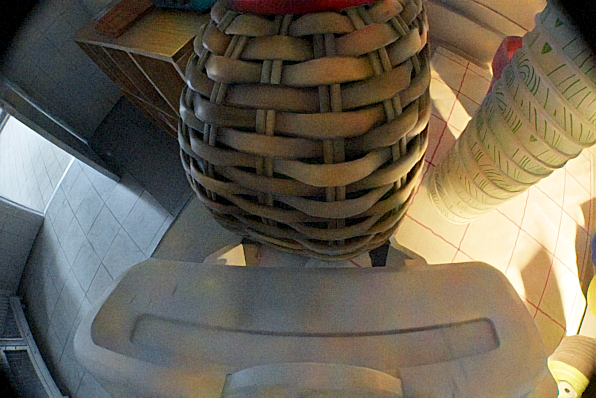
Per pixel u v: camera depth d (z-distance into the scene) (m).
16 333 1.029
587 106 0.056
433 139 0.277
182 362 0.063
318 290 0.096
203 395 0.053
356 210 0.063
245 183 0.066
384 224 0.072
